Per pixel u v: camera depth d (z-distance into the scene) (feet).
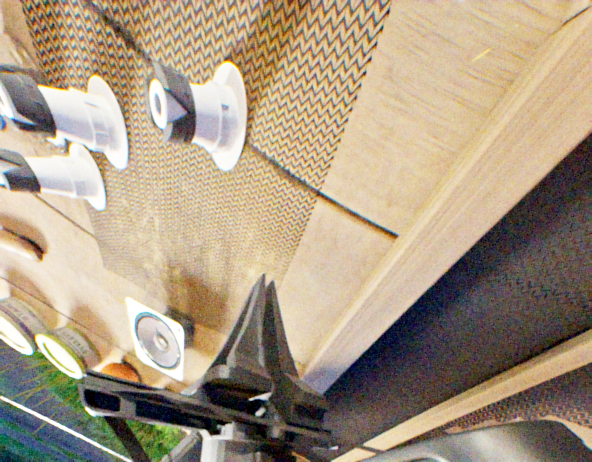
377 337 0.684
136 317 1.056
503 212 0.492
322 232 0.698
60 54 0.723
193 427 0.323
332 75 0.560
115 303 1.198
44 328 1.570
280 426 0.265
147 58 0.653
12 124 0.584
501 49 0.505
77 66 0.718
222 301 0.943
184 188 0.763
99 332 1.419
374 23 0.521
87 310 1.324
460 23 0.503
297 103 0.594
